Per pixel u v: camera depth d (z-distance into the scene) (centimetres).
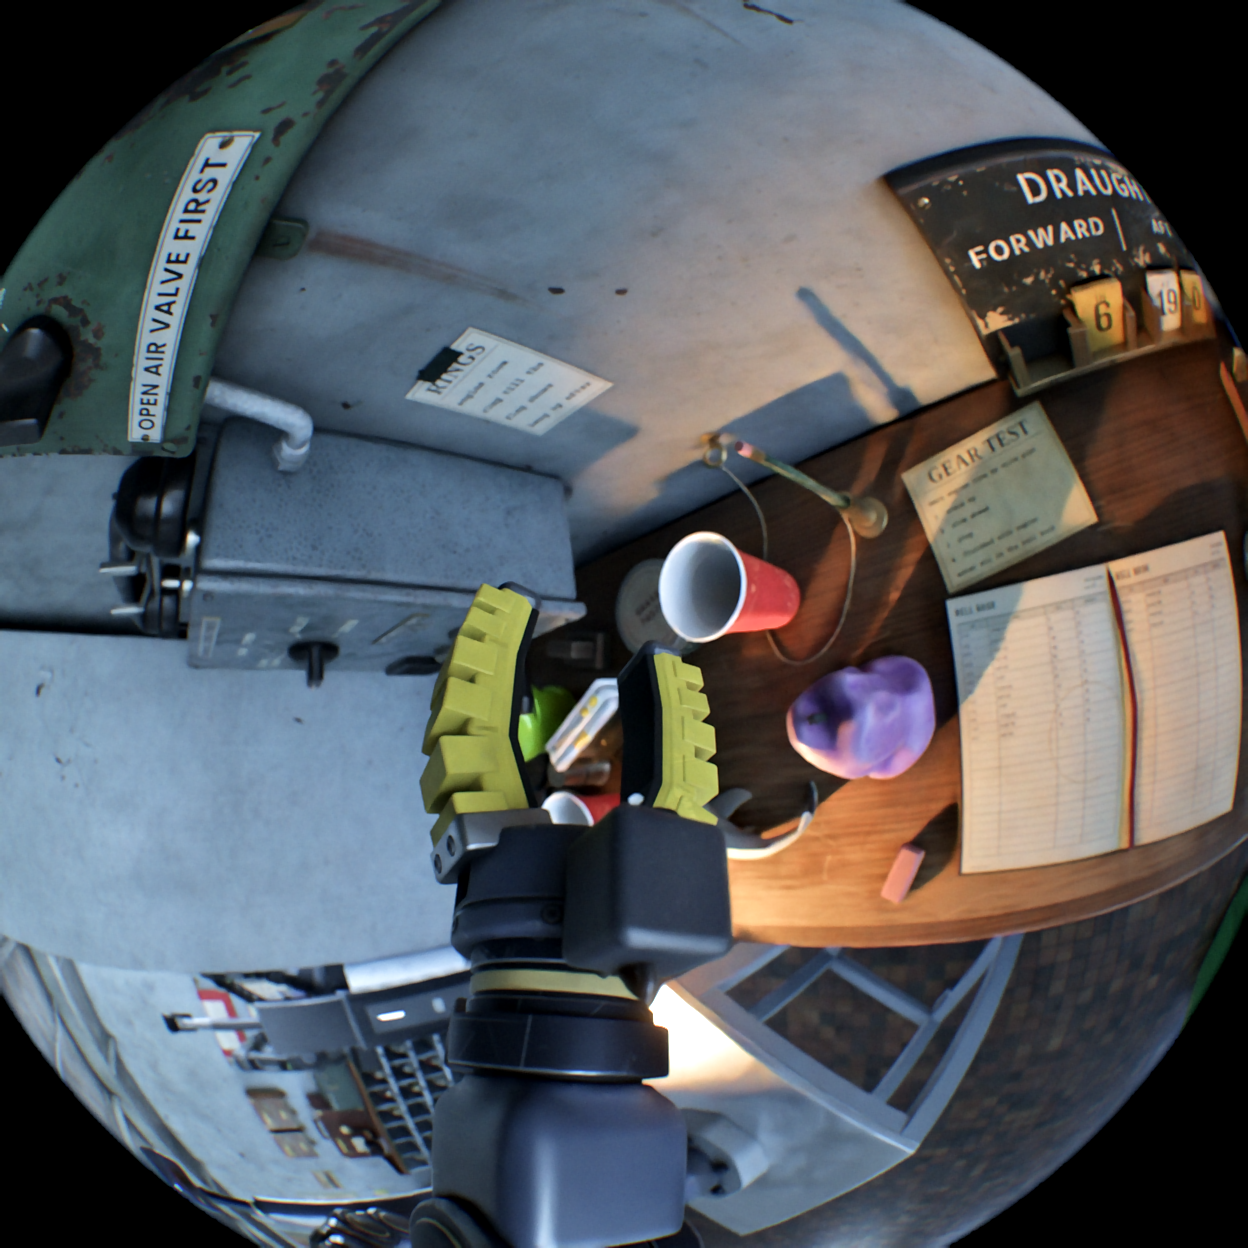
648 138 16.0
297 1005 131.5
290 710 72.2
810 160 16.7
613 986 9.5
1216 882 36.5
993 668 34.5
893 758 38.1
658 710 16.7
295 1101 162.7
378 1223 17.8
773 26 8.0
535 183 18.2
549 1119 6.7
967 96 7.9
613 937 7.7
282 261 18.5
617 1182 6.1
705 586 47.9
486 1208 5.1
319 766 73.2
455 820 11.2
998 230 16.6
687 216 21.1
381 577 34.3
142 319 8.6
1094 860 26.0
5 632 38.3
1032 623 32.1
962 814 35.8
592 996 9.2
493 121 14.1
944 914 35.6
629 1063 8.1
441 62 9.9
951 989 95.1
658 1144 7.1
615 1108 7.5
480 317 26.9
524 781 13.0
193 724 61.3
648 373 34.4
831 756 34.3
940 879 36.6
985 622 35.1
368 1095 164.2
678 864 8.9
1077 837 27.2
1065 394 28.7
